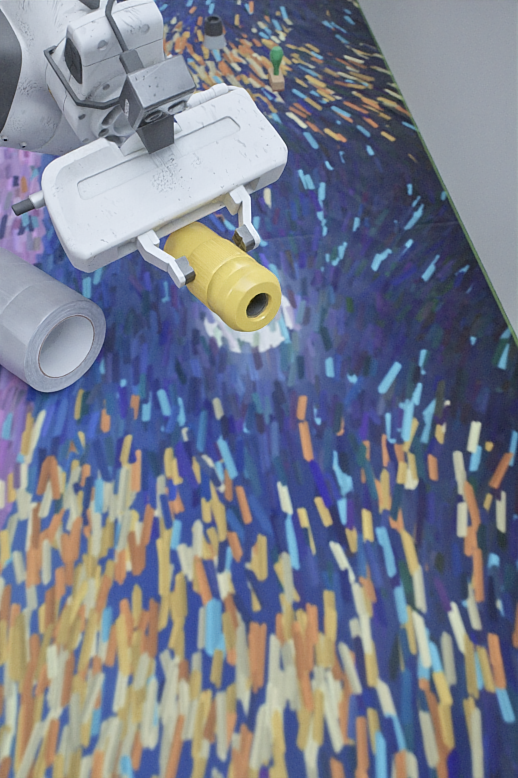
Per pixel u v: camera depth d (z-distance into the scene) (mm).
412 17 906
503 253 706
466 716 477
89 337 649
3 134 472
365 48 1073
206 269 432
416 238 792
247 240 445
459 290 739
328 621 518
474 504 579
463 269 759
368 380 662
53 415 637
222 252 434
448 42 791
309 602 527
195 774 455
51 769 457
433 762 459
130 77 348
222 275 421
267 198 838
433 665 498
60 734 470
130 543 557
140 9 368
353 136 922
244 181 445
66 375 640
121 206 416
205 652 504
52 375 623
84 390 655
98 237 408
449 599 528
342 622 518
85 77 384
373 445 616
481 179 741
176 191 428
